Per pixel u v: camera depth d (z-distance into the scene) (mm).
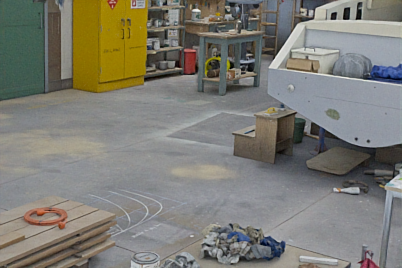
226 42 10361
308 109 6319
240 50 11520
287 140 7293
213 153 7366
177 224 5347
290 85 6365
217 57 11617
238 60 11520
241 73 11200
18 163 6708
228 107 9724
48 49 10007
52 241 4153
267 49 14471
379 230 5413
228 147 7631
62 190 5998
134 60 10811
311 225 5452
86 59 10288
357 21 6811
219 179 6497
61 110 9065
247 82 11822
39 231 4277
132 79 10914
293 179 6599
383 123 5954
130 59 10725
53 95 10001
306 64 6344
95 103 9589
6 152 7057
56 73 10223
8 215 4513
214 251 2915
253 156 7186
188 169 6763
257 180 6519
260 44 11252
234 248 2899
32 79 9851
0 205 5578
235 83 11619
